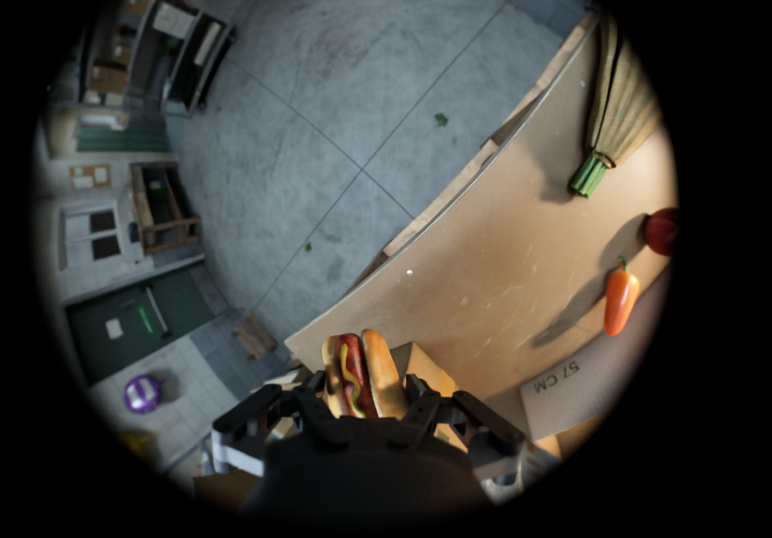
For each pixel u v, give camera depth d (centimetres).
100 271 109.9
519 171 16.9
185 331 163.5
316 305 154.8
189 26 107.7
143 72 121.5
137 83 123.9
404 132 104.0
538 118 14.6
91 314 84.8
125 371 76.1
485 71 76.8
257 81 146.7
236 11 152.2
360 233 126.1
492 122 81.9
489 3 61.9
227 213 192.5
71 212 106.4
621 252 10.6
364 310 28.4
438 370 23.5
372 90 106.9
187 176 238.5
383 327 27.5
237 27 153.2
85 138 127.4
